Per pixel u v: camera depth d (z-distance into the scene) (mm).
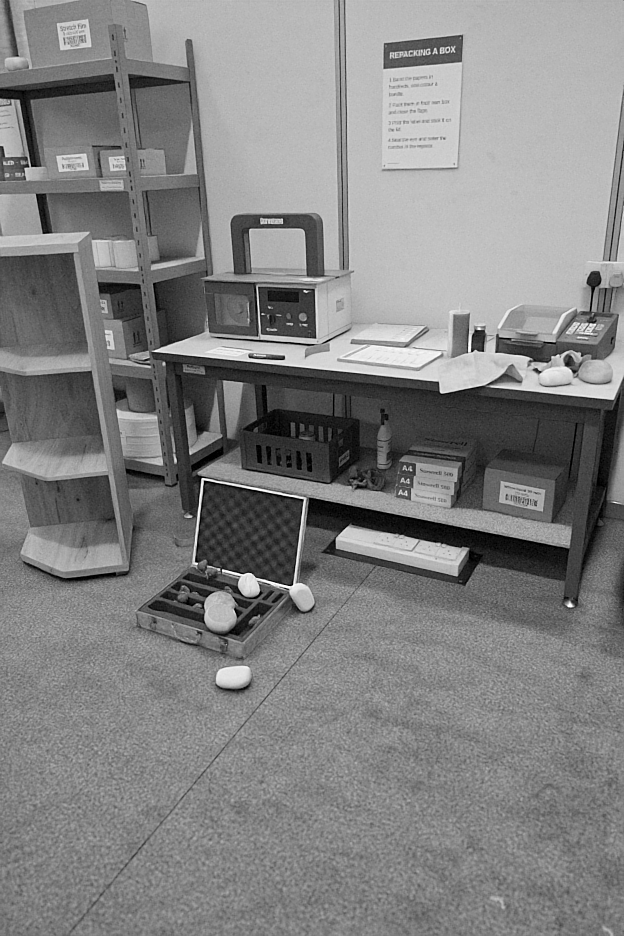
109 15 2635
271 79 2795
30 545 2638
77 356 2333
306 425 3024
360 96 2658
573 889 1379
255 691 1934
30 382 2563
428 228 2715
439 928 1318
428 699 1881
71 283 2463
